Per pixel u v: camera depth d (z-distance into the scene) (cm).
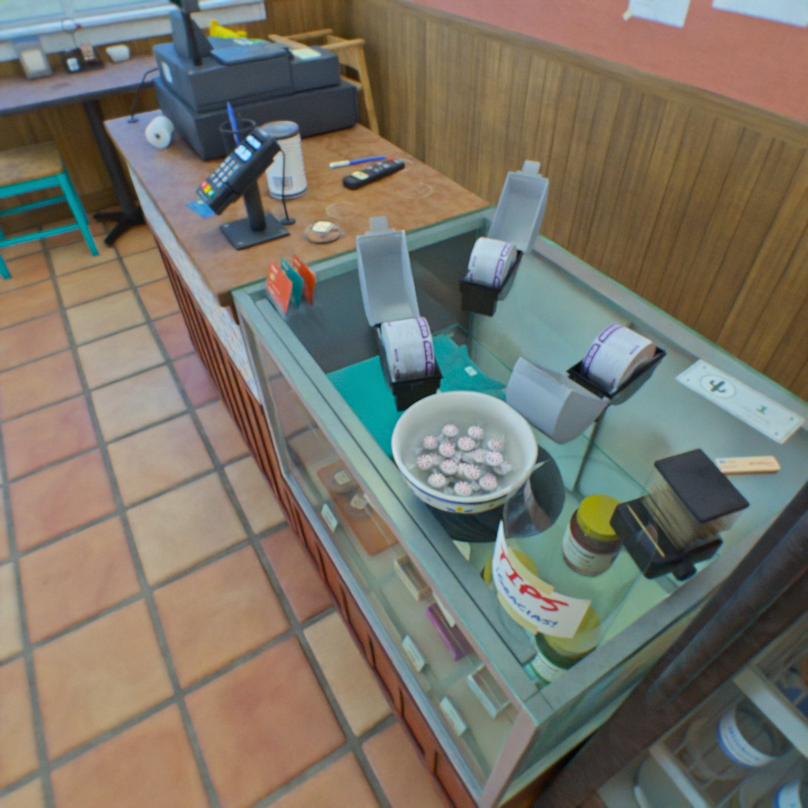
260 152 97.8
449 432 66.6
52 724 130.9
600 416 72.4
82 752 127.1
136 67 261.7
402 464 59.9
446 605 57.9
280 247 105.8
